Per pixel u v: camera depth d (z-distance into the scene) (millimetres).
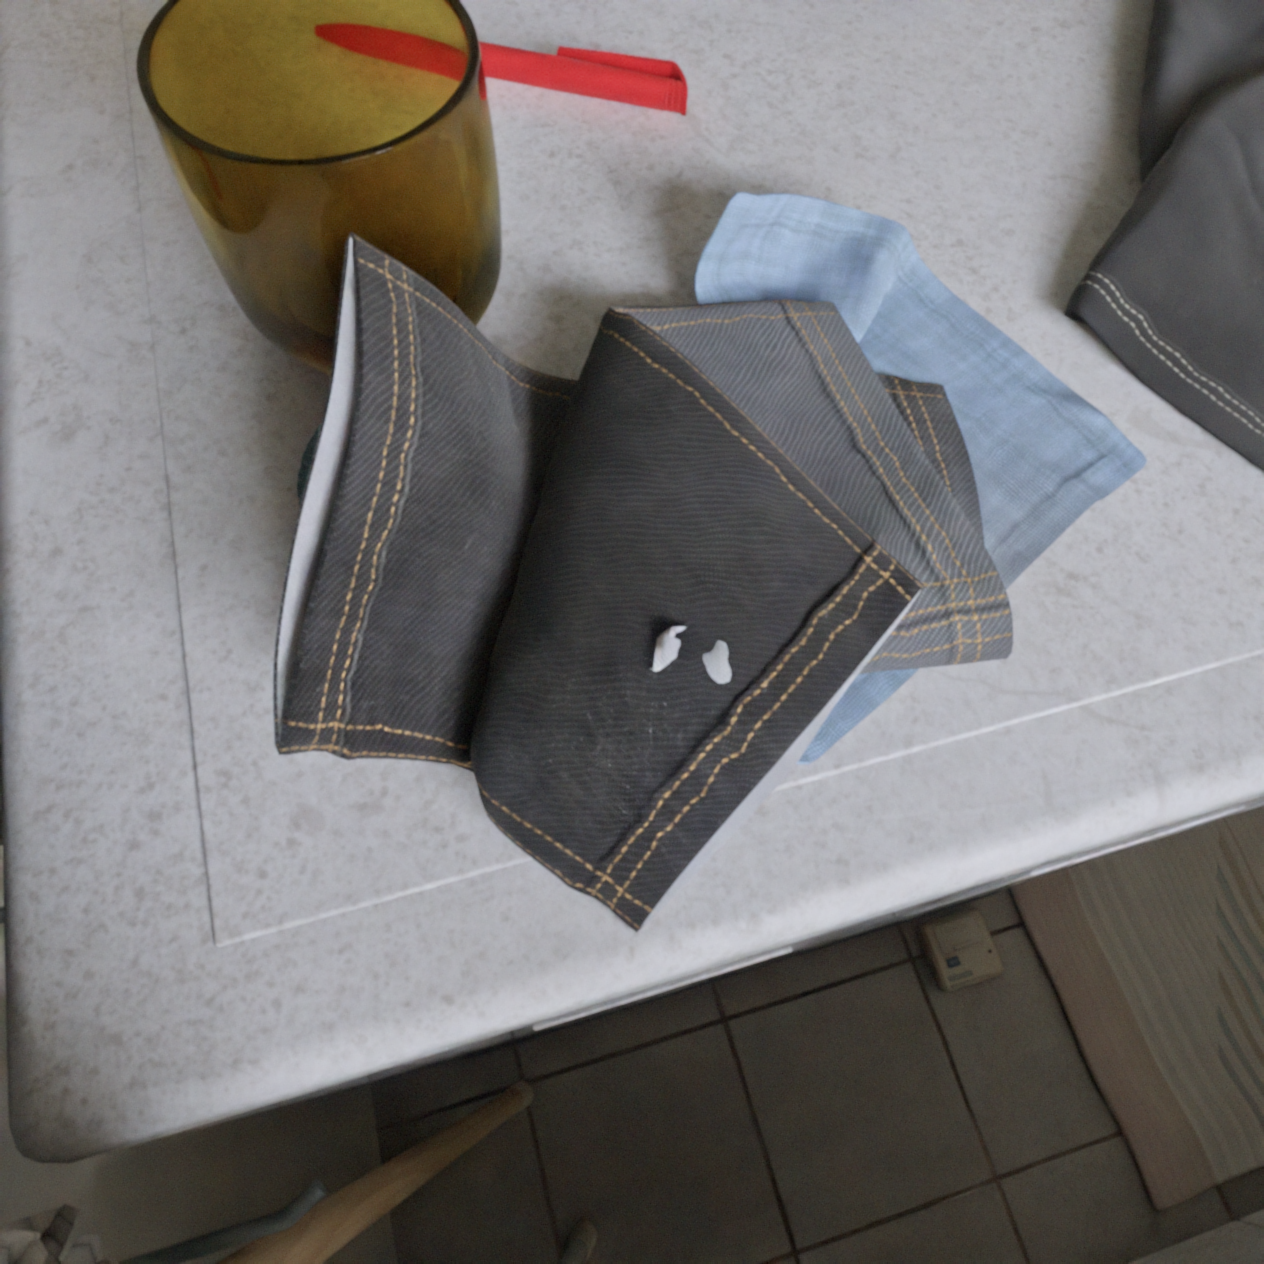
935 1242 1017
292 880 213
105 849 215
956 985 1098
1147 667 245
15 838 216
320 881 213
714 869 219
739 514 217
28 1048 198
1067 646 247
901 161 321
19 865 213
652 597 210
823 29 349
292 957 207
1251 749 239
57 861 213
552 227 300
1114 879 1186
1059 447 272
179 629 238
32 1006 201
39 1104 193
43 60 324
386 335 193
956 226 310
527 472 243
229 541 248
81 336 275
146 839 216
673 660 204
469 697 223
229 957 206
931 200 314
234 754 224
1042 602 252
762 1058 1086
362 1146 964
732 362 264
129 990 203
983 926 1129
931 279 295
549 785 203
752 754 205
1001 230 310
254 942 208
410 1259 988
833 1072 1083
